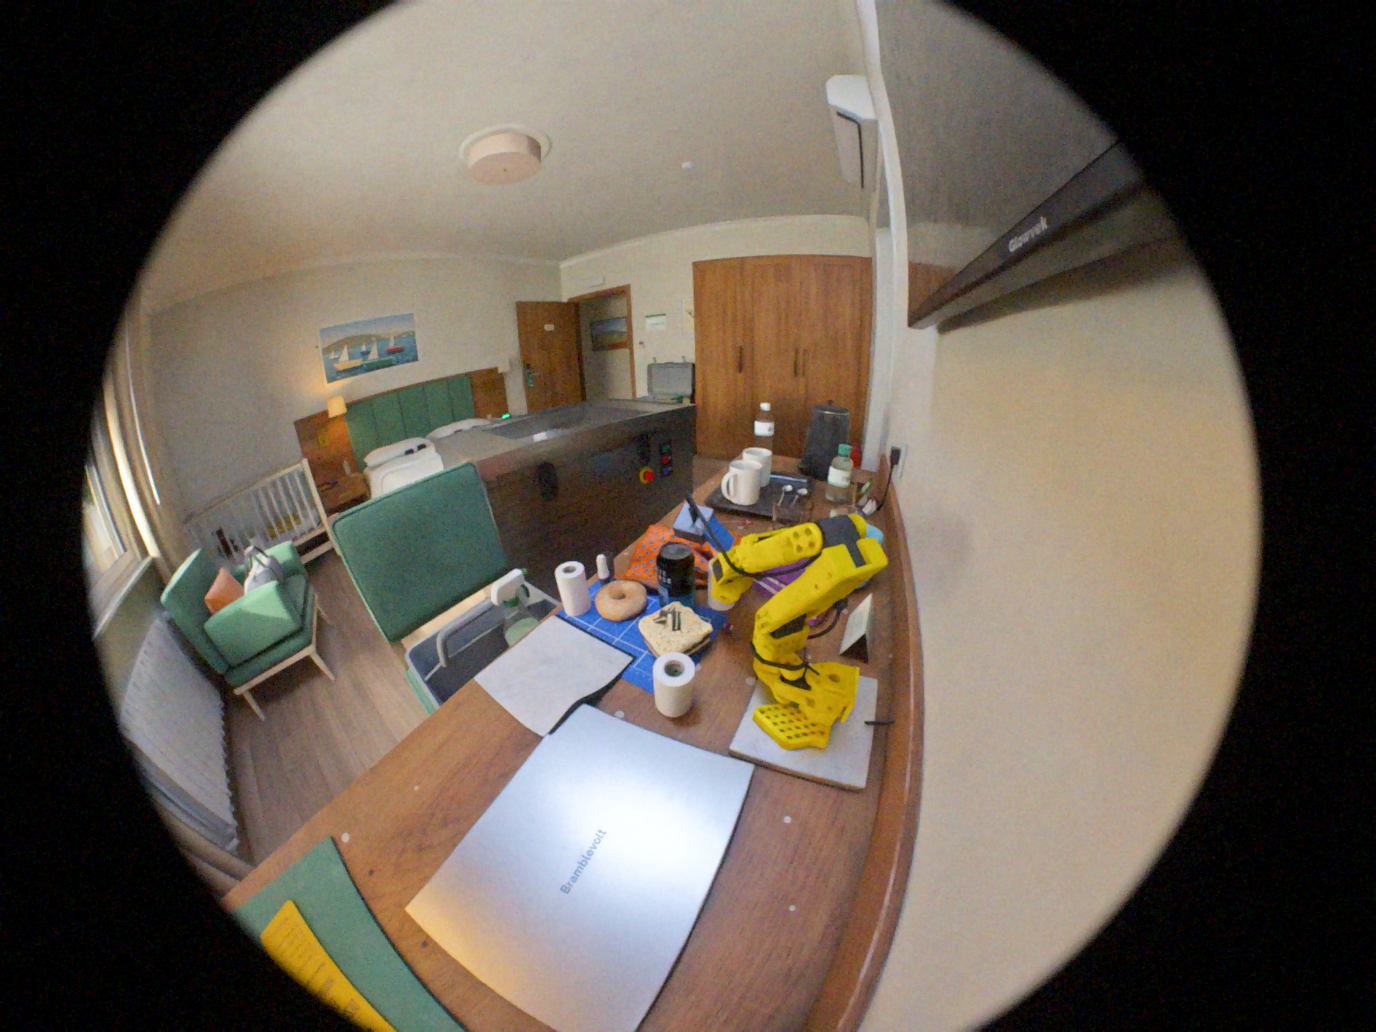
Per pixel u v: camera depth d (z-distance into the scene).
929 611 0.348
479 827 0.218
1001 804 0.094
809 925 0.147
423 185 1.252
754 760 0.302
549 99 0.823
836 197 1.951
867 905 0.134
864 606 0.452
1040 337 0.135
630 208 2.461
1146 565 0.051
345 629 1.394
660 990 0.102
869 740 0.294
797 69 0.613
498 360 3.506
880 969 0.073
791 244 2.735
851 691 0.287
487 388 3.644
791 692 0.314
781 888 0.184
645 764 0.297
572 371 4.606
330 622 1.398
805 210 2.343
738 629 0.490
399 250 2.088
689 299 3.525
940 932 0.064
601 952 0.130
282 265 1.154
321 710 0.913
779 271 2.497
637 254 3.516
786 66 0.607
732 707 0.373
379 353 2.390
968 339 0.288
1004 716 0.132
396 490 0.664
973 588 0.239
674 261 3.377
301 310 1.528
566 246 3.346
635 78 0.755
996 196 0.078
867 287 2.219
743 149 1.440
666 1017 0.082
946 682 0.239
